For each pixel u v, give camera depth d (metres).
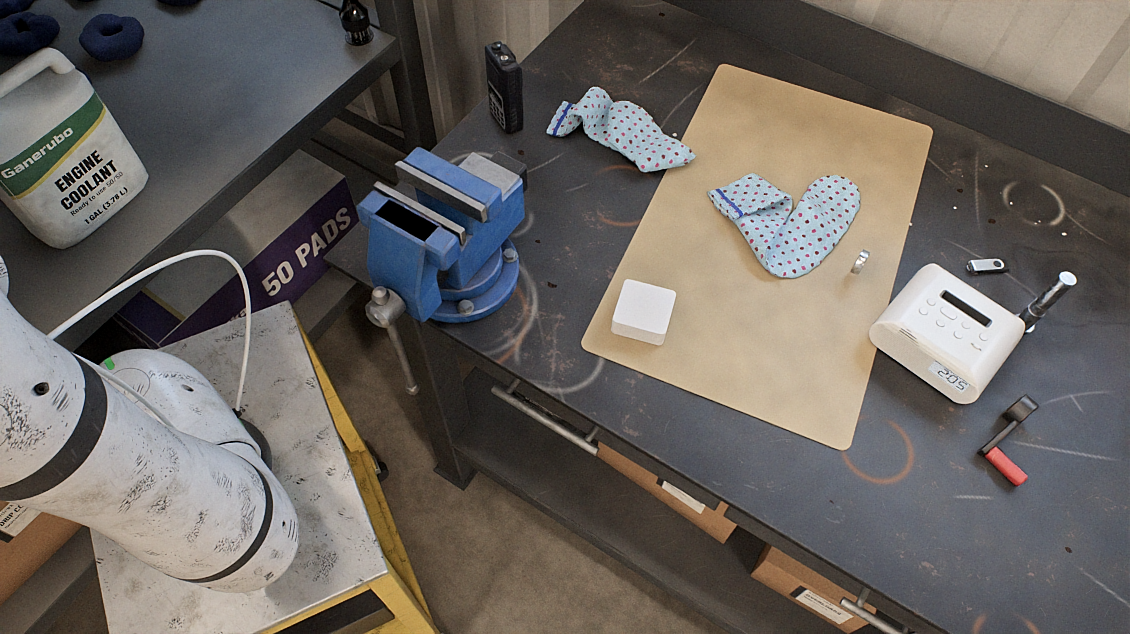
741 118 1.208
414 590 1.471
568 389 0.964
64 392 0.473
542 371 0.977
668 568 1.451
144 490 0.572
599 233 1.090
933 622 0.824
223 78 1.335
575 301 1.031
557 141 1.181
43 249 1.143
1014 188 1.142
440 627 1.629
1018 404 0.917
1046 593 0.839
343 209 1.630
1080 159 1.135
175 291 1.429
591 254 1.071
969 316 0.949
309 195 1.550
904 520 0.881
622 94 1.235
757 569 1.397
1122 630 0.819
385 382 1.927
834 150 1.175
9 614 1.318
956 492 0.899
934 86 1.185
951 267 1.066
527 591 1.669
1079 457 0.922
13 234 1.158
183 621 0.930
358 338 1.991
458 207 0.893
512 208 0.993
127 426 0.540
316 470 1.031
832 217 1.096
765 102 1.227
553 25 1.596
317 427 1.063
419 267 0.865
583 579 1.684
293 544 0.798
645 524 1.494
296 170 1.584
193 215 1.182
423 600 1.462
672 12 1.342
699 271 1.056
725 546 1.473
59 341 1.078
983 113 1.171
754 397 0.958
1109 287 1.051
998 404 0.958
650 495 1.524
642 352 0.990
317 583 0.955
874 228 1.097
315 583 0.955
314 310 1.645
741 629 1.396
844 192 1.121
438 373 1.334
